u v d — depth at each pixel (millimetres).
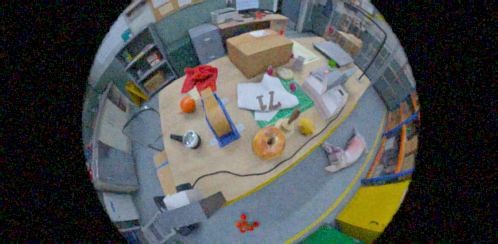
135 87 1352
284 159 405
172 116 491
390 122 1209
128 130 1316
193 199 228
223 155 416
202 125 467
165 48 1378
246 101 482
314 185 1077
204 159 410
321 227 797
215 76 551
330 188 1036
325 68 588
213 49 1505
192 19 1232
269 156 346
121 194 672
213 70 583
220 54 1655
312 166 1170
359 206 662
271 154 344
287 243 787
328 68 588
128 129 1324
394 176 399
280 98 464
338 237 463
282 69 563
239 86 535
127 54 803
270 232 877
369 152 1149
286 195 1058
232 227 913
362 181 962
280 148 348
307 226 866
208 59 1613
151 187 1041
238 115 482
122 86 1175
